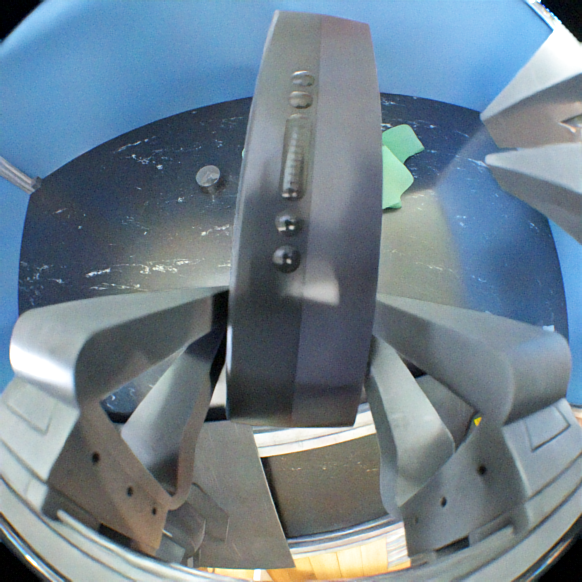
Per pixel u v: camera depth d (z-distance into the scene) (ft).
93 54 0.651
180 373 0.213
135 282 1.341
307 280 0.216
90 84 0.872
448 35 0.837
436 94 1.546
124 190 1.416
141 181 1.426
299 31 0.191
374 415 0.210
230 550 0.984
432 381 1.168
